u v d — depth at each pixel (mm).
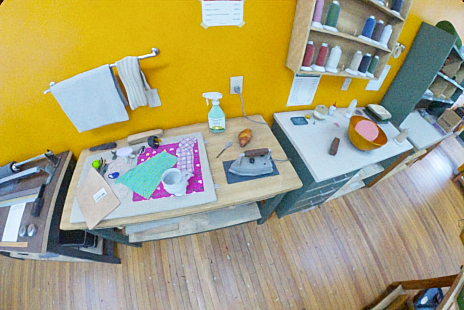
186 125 1030
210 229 1196
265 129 1011
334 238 1332
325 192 1155
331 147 913
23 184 653
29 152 715
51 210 599
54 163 757
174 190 615
